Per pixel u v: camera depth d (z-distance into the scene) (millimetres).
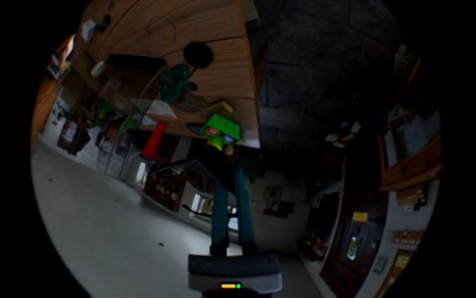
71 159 1582
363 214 810
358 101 593
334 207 1455
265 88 1120
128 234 1172
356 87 584
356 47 384
